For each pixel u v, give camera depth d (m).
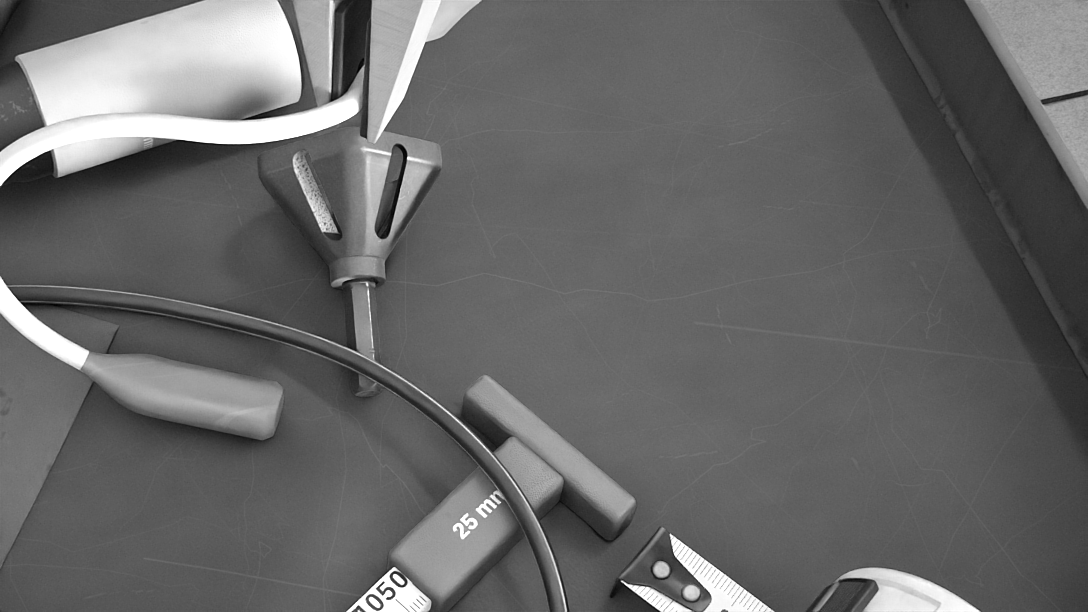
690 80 0.466
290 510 0.393
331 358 0.403
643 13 0.477
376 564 0.387
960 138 0.462
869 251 0.441
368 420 0.406
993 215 0.450
